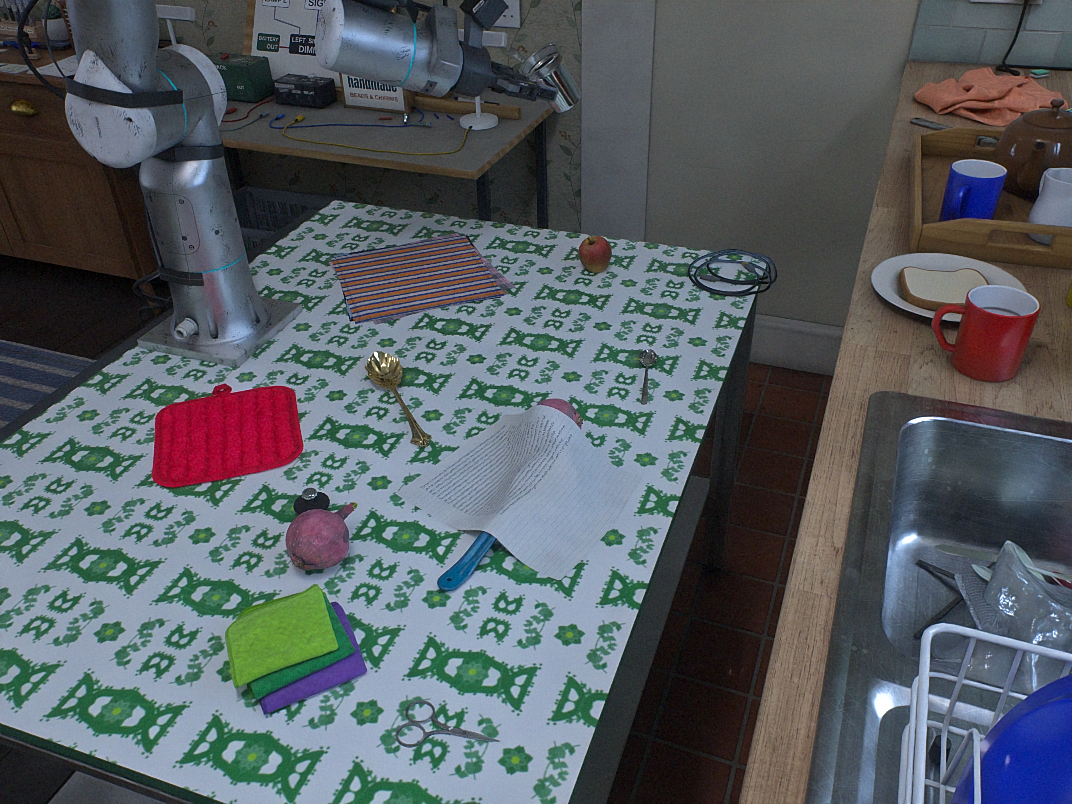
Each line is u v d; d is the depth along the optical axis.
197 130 1.334
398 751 0.887
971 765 0.663
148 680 0.964
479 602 1.039
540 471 1.166
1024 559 1.049
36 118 2.828
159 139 1.263
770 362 2.823
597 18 2.461
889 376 1.146
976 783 0.596
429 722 0.913
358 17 1.291
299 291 1.654
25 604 1.056
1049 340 1.205
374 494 1.195
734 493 2.348
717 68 2.425
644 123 2.569
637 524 1.137
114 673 0.973
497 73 1.418
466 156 2.226
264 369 1.446
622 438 1.279
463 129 2.385
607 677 0.951
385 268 1.711
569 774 0.863
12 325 3.139
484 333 1.520
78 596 1.063
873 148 2.394
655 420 1.312
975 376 1.132
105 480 1.232
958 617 1.050
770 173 2.525
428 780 0.862
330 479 1.222
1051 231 1.337
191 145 1.341
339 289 1.657
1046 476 1.059
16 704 0.945
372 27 1.300
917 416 1.074
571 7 2.475
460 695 0.938
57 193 2.955
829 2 2.248
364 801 0.847
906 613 1.056
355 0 1.325
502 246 1.786
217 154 1.367
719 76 2.434
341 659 0.961
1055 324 1.237
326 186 3.089
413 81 1.366
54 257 3.118
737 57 2.392
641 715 1.818
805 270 2.640
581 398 1.361
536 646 0.986
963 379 1.137
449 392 1.382
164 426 1.314
